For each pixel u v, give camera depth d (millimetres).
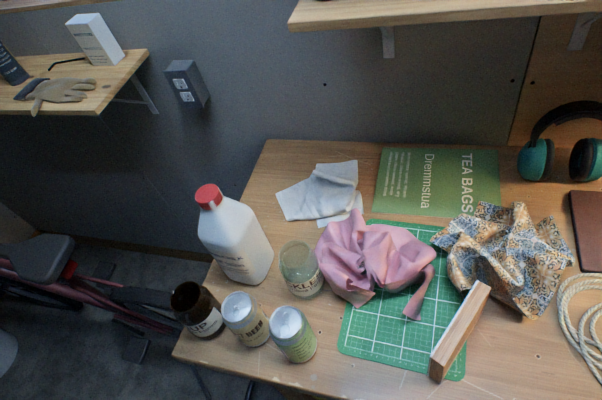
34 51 1095
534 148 775
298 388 677
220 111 1090
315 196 913
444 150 937
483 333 667
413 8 489
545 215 780
